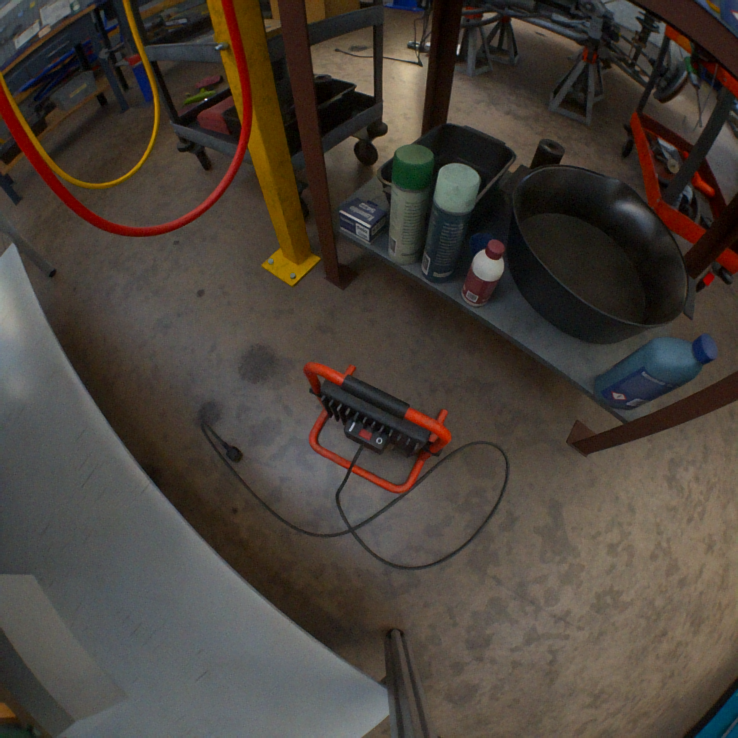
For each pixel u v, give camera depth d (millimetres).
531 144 1217
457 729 479
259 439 775
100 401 817
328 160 1164
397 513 704
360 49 1677
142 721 312
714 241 522
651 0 88
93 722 230
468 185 444
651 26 746
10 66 606
